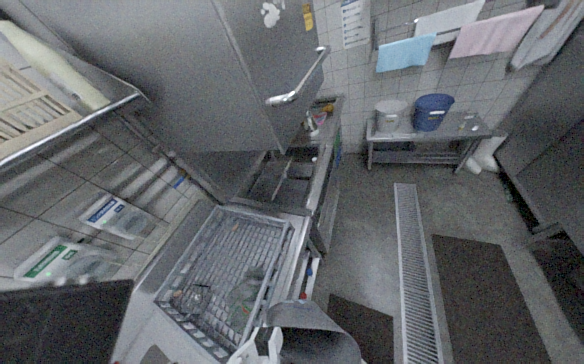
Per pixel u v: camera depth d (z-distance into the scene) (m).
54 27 0.384
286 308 0.215
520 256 0.967
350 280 1.179
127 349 0.597
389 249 1.236
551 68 0.918
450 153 1.510
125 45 0.358
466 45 0.894
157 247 0.695
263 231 0.795
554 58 0.904
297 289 1.045
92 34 0.363
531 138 1.023
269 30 0.368
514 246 1.004
